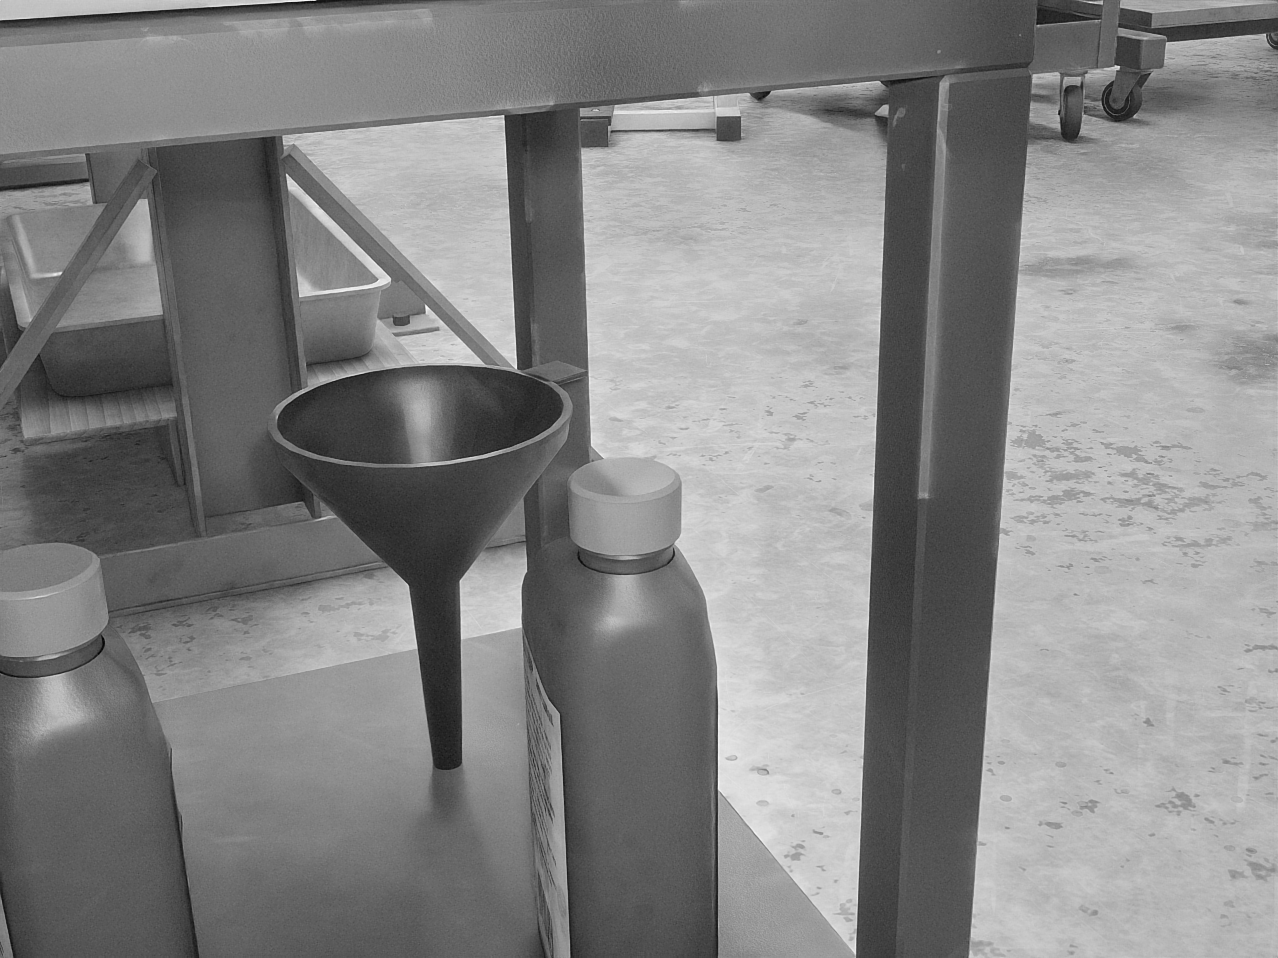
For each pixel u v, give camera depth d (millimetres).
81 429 1331
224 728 871
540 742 618
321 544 1379
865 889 612
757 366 1883
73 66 384
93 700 510
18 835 509
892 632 559
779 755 1123
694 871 604
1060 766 1104
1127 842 1024
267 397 1372
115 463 1644
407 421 822
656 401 1781
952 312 505
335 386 806
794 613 1317
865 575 1378
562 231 864
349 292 1438
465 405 824
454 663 807
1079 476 1566
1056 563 1392
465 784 817
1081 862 1006
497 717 876
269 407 1376
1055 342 1943
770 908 722
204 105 398
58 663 506
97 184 1821
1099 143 3013
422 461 818
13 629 495
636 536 555
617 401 1783
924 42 468
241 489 1392
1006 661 1238
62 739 504
